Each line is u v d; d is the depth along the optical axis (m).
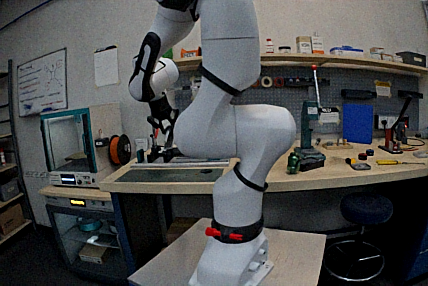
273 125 0.464
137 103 1.709
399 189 1.245
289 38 1.501
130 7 1.564
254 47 0.411
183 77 1.637
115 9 1.577
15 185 1.890
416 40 1.330
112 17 1.593
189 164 1.149
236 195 0.493
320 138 1.615
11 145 1.952
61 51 1.677
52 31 1.660
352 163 0.971
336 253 1.640
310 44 1.348
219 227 0.519
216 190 0.522
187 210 1.834
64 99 1.757
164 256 0.623
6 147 1.970
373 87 1.463
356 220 1.046
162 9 0.539
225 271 0.464
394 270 1.133
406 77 1.398
